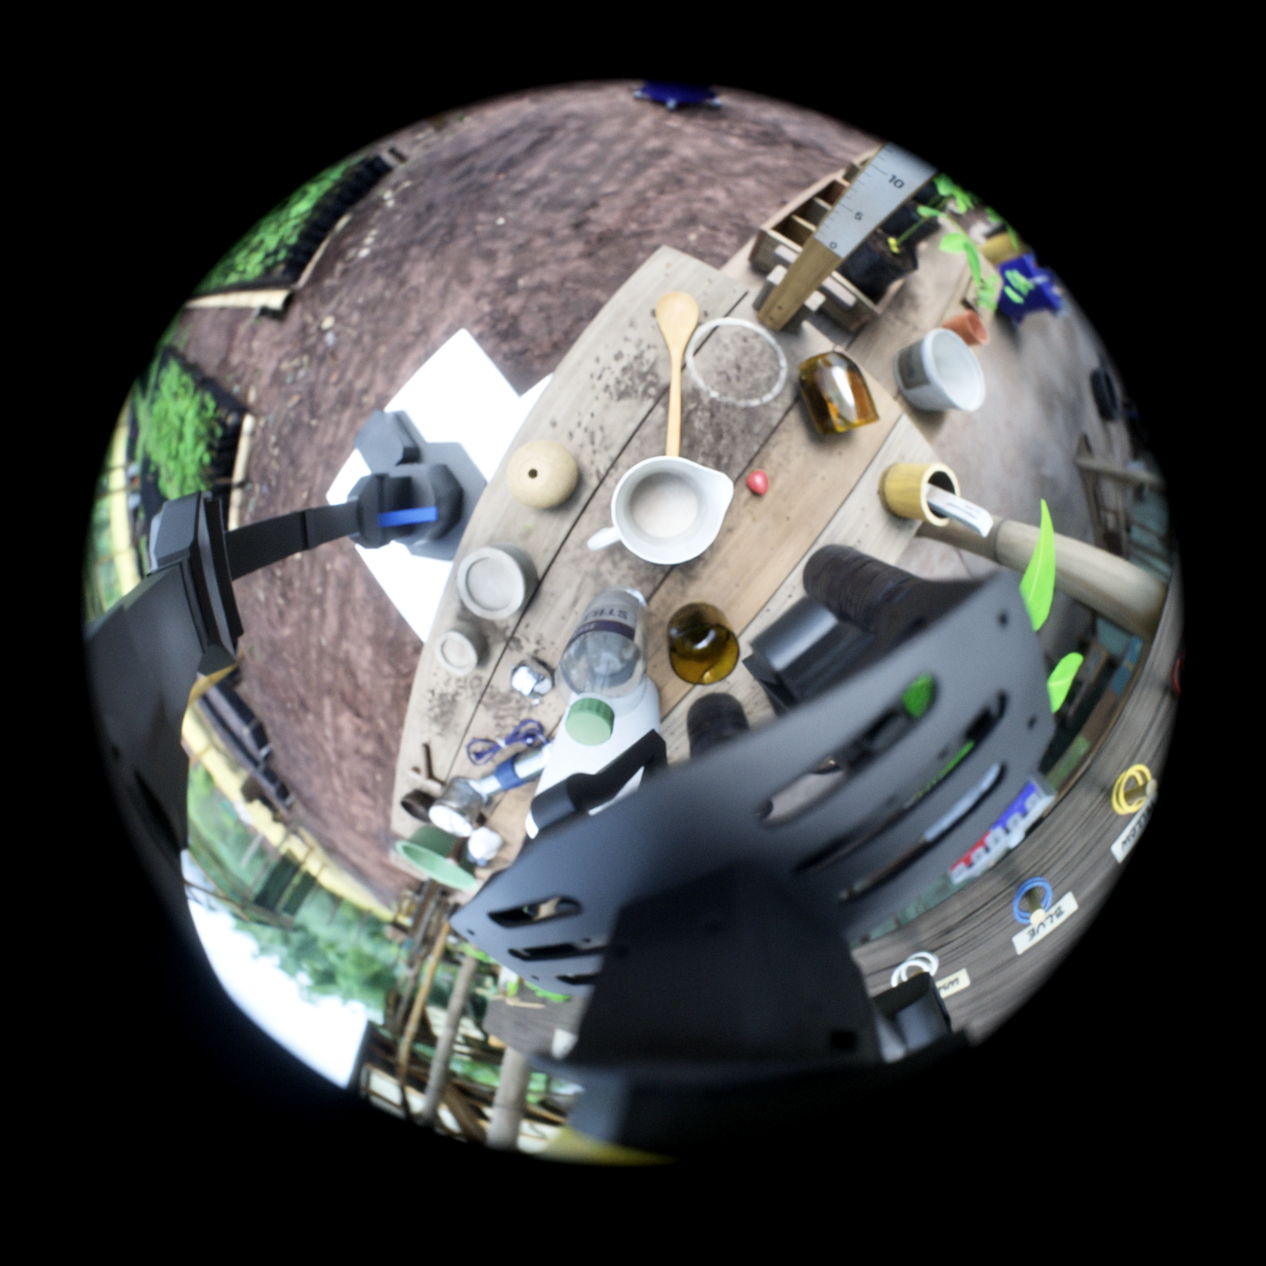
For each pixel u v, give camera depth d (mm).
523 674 415
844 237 83
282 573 1114
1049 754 909
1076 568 112
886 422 291
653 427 329
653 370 300
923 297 259
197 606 58
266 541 161
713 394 307
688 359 292
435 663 477
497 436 422
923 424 395
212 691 1547
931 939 92
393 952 5070
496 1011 403
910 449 300
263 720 1761
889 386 379
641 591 409
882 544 358
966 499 798
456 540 481
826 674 56
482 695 492
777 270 181
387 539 355
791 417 309
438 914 2658
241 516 977
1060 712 821
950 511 241
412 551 492
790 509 355
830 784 1402
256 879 1516
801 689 59
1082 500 575
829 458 324
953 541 313
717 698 444
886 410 284
